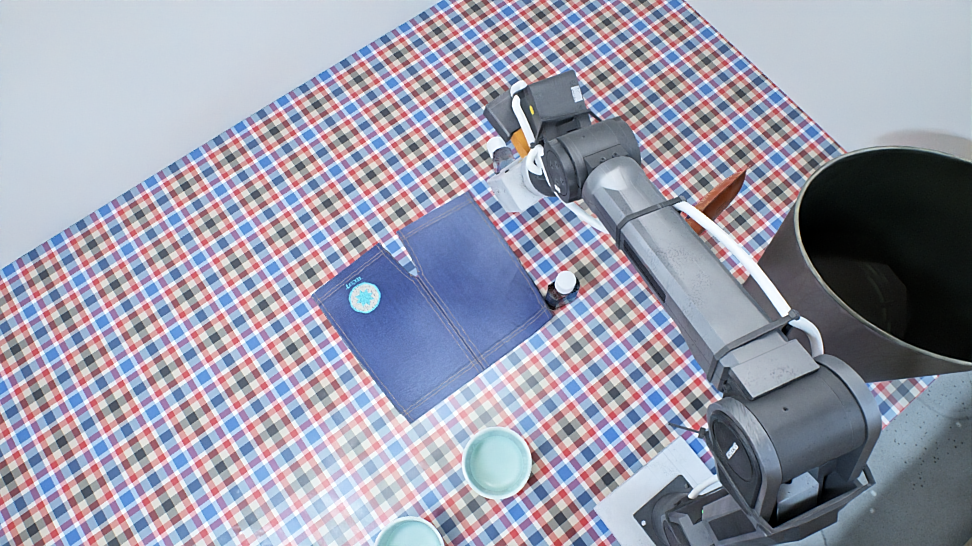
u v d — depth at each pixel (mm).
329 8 854
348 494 748
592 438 768
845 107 851
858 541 1566
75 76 692
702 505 605
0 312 826
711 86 934
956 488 1605
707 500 609
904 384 786
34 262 849
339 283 833
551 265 842
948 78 705
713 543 553
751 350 382
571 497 746
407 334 810
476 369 794
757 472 353
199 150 905
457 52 957
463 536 732
